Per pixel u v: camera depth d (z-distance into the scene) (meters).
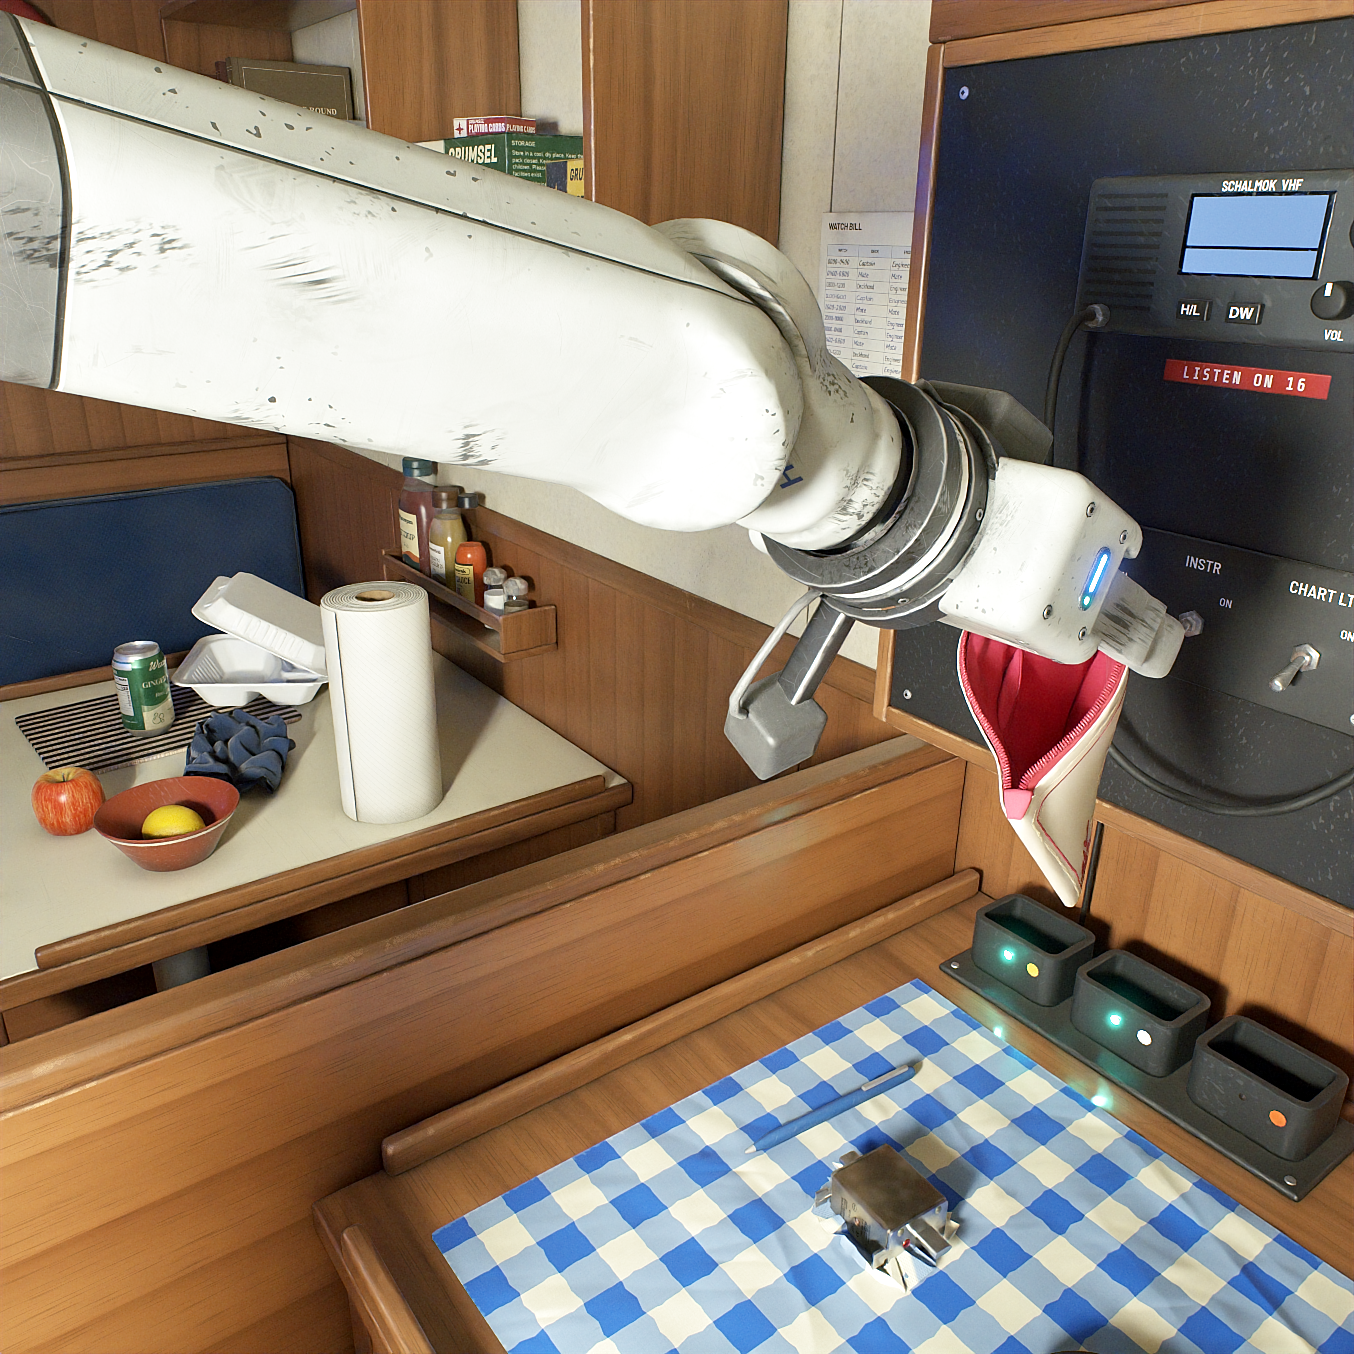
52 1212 0.591
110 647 2.161
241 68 1.571
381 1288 0.580
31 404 2.033
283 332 0.211
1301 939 0.755
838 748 1.098
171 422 2.181
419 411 0.236
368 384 0.227
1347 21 0.495
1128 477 0.627
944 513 0.303
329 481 2.127
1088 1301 0.604
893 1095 0.746
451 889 2.056
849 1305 0.600
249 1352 0.697
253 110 0.199
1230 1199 0.669
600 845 0.772
